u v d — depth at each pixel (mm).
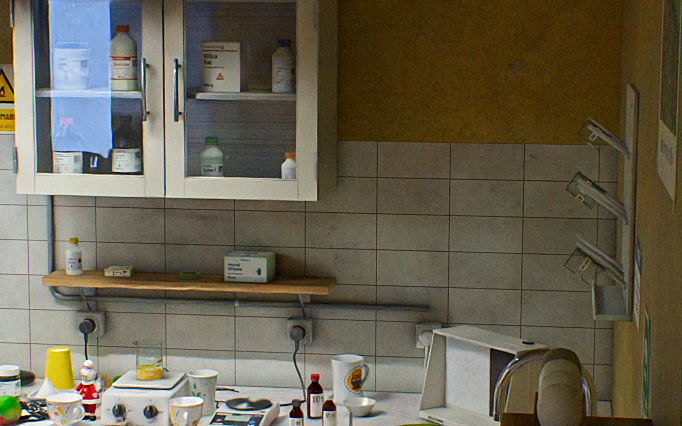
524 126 4160
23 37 3980
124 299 4360
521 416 2268
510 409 3779
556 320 4215
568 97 4134
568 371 2102
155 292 4365
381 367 4301
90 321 4327
